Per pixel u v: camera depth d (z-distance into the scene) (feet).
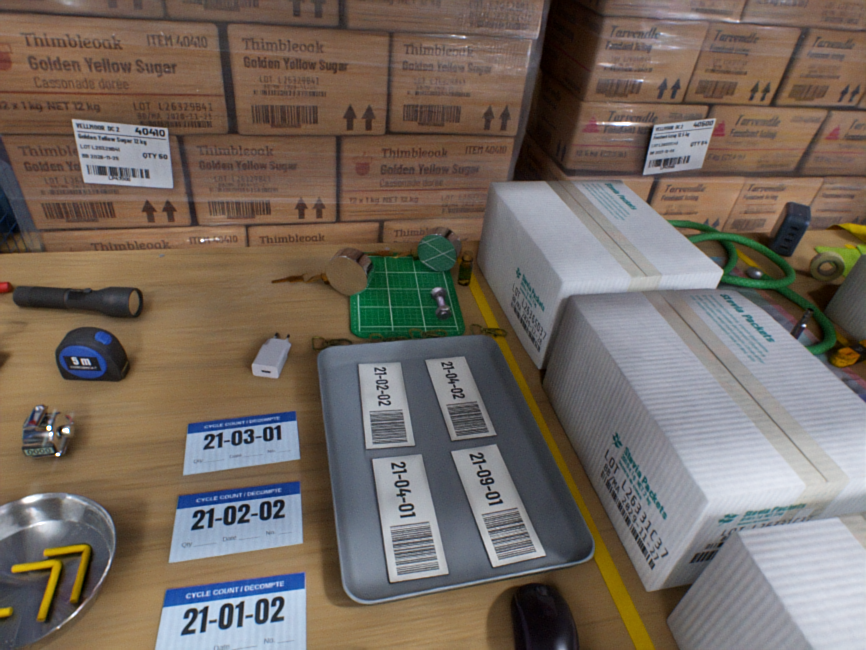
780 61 4.213
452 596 1.811
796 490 1.637
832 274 3.603
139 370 2.452
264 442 2.209
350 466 2.153
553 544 1.978
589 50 3.950
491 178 4.311
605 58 3.911
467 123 3.980
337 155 4.204
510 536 1.977
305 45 3.398
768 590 1.382
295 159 3.818
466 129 4.005
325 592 1.782
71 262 3.021
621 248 2.640
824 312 3.325
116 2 3.061
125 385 2.378
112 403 2.295
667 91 4.151
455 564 1.885
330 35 3.403
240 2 3.197
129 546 1.838
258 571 1.814
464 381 2.567
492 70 3.803
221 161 3.723
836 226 4.417
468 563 1.893
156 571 1.784
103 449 2.119
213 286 2.976
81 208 3.695
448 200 4.330
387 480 2.110
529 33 3.705
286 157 3.797
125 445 2.142
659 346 2.079
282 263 3.207
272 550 1.873
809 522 1.533
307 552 1.879
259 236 4.104
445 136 4.033
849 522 1.546
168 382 2.414
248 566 1.824
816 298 3.466
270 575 1.807
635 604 1.848
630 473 1.921
